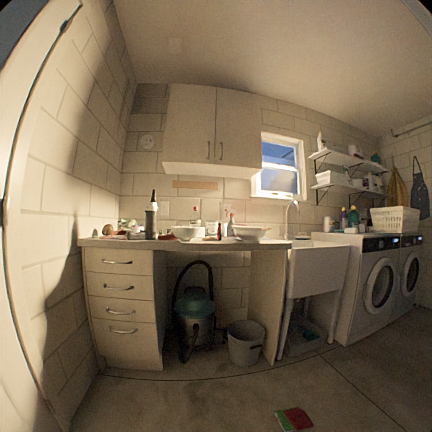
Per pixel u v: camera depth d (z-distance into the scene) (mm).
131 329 826
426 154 1210
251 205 1569
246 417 578
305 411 558
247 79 1402
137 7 623
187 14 733
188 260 1471
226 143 1221
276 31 832
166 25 808
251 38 928
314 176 1693
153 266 872
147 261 852
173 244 837
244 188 1559
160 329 976
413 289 1130
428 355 560
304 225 1660
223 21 795
